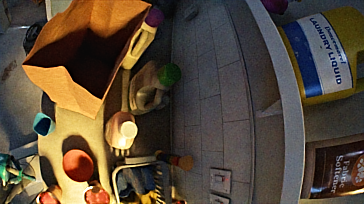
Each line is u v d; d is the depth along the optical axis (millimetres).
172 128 640
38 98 677
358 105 114
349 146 76
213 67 484
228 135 404
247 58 385
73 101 273
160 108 573
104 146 420
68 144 323
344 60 81
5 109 345
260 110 337
